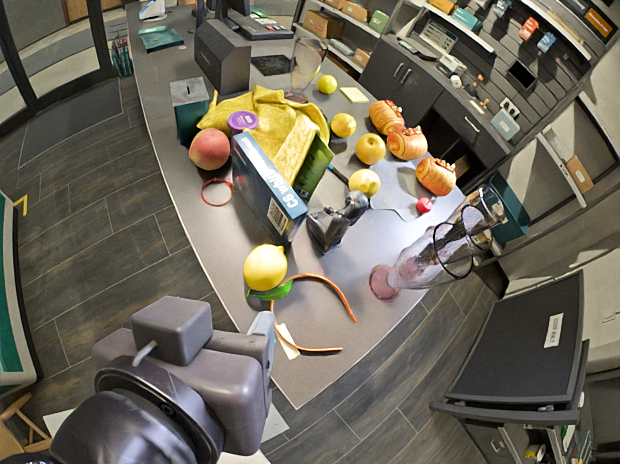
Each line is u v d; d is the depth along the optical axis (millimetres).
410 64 1424
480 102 1412
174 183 407
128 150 1376
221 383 80
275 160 430
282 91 604
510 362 884
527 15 742
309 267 410
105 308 921
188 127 421
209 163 398
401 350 1291
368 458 908
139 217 1210
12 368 353
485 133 1237
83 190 1139
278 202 318
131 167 1329
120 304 965
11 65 605
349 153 574
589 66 568
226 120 441
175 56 604
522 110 1173
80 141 1270
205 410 70
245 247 394
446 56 1275
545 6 590
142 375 64
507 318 1224
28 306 690
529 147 1261
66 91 1342
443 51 1438
